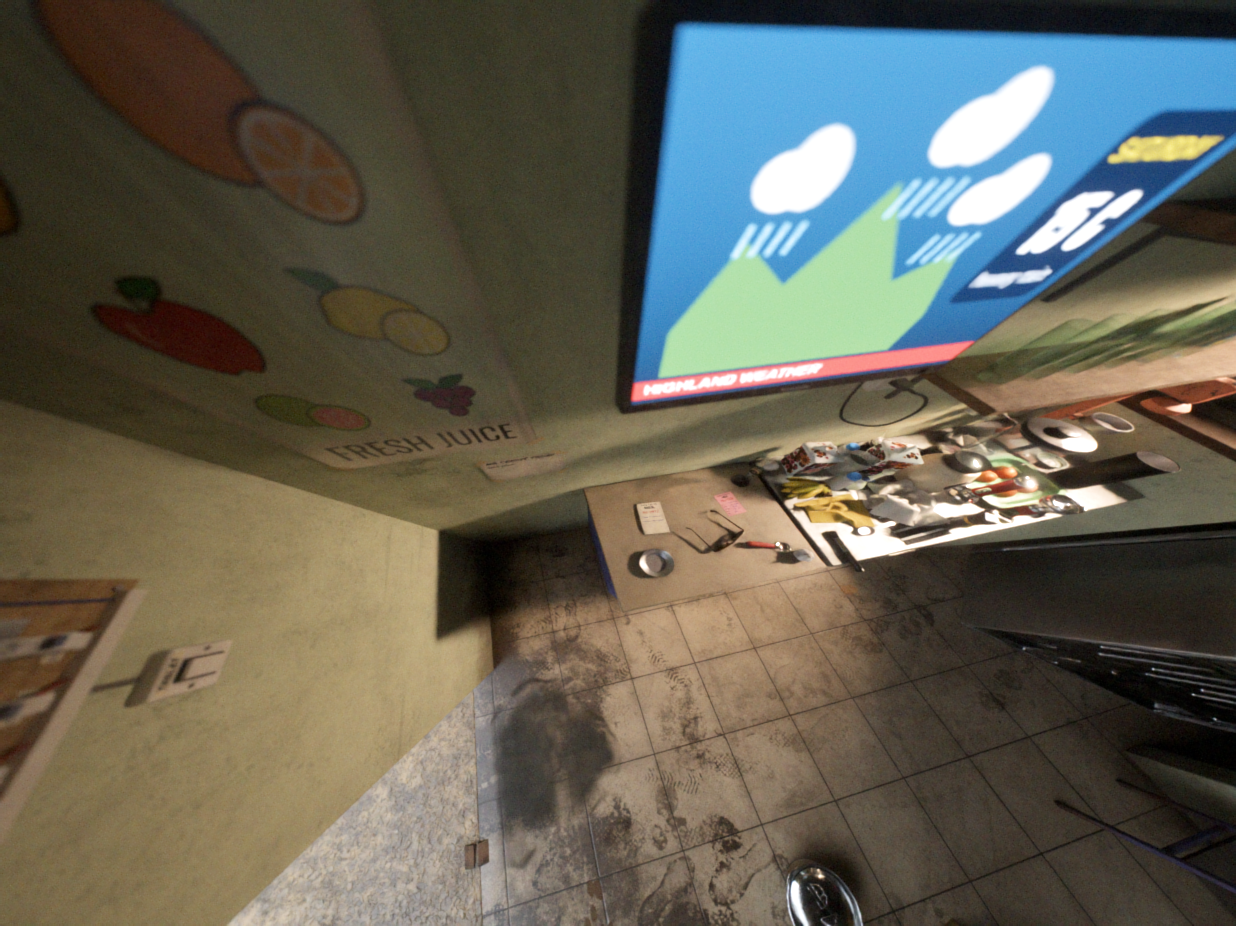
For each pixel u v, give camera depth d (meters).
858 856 1.042
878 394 0.742
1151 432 0.972
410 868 1.022
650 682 1.336
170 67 0.154
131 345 0.282
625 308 0.281
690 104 0.164
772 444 0.962
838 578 1.615
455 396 0.441
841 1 0.145
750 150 0.186
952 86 0.178
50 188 0.184
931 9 0.152
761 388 0.414
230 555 0.473
